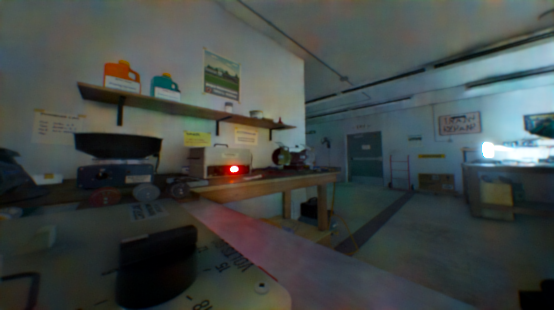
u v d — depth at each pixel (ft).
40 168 2.533
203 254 0.318
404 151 14.655
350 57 7.189
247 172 3.089
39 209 0.920
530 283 3.476
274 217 5.446
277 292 0.228
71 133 2.755
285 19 5.223
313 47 6.541
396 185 14.446
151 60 3.563
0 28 2.362
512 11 4.938
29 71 2.509
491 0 4.594
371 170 17.138
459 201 10.096
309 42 6.259
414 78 9.077
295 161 4.324
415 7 4.807
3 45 2.372
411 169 14.269
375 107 13.281
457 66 7.380
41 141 2.548
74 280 0.250
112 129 3.097
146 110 3.460
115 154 1.879
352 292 0.410
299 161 4.423
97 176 1.730
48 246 0.339
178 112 3.671
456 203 9.648
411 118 14.409
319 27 5.542
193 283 0.244
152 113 3.528
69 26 2.801
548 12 4.915
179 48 3.953
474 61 7.031
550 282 2.382
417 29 5.628
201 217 0.931
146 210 0.582
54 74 2.669
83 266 0.282
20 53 2.464
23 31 2.491
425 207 8.861
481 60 6.912
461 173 12.254
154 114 3.551
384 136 15.761
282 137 6.234
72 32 2.821
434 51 6.786
